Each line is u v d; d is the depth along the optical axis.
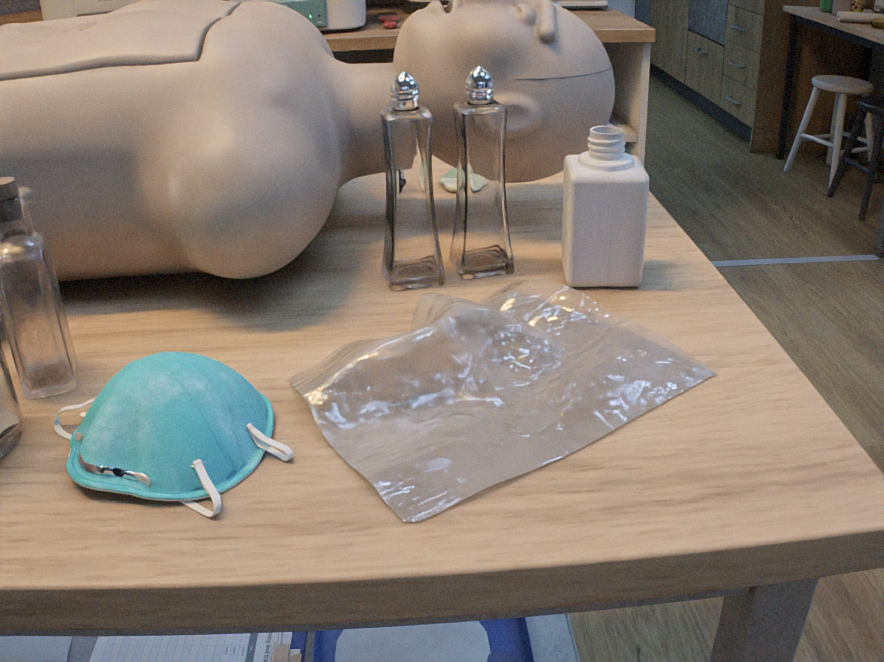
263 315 0.634
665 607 1.530
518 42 0.676
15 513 0.431
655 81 5.635
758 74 3.922
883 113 3.115
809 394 0.516
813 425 0.486
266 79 0.603
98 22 0.631
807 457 0.459
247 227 0.579
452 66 0.686
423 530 0.419
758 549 0.402
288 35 0.681
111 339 0.606
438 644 1.190
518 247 0.736
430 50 0.693
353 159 0.728
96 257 0.640
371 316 0.627
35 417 0.515
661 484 0.444
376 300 0.651
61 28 0.713
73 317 0.641
